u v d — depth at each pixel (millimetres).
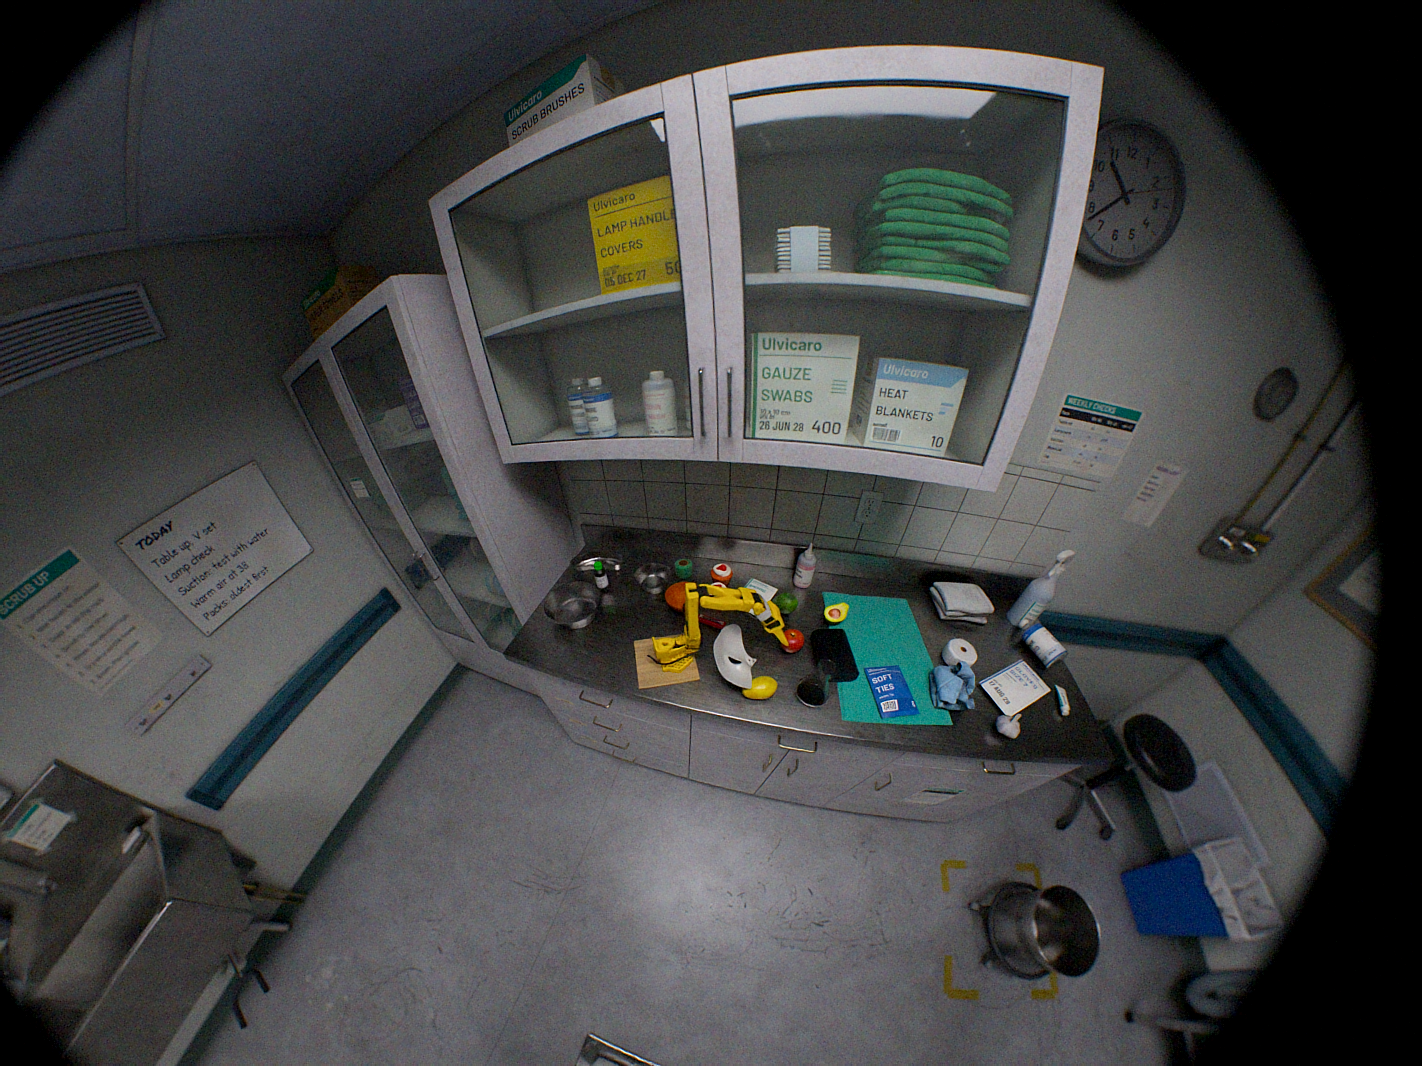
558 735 1612
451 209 432
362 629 1314
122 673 426
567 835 1198
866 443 506
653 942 828
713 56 278
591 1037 563
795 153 258
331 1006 520
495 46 268
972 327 310
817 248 341
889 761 666
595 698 978
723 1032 546
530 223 434
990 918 508
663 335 521
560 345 593
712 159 295
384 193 622
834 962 652
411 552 1212
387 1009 567
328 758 1131
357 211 673
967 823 864
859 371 436
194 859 430
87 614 343
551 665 904
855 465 535
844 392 469
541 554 1190
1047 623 745
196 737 623
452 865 1083
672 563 1202
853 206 280
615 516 1247
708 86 219
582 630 998
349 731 1251
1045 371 420
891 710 613
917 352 375
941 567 839
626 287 480
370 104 311
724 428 593
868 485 813
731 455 624
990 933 474
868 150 220
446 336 642
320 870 972
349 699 1262
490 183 385
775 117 230
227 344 603
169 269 354
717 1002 630
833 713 662
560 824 1240
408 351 585
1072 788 746
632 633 963
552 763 1487
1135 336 252
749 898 907
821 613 907
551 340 591
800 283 386
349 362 665
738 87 211
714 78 209
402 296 508
